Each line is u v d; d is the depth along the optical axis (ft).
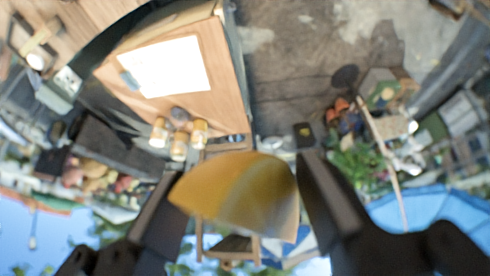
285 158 13.033
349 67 4.086
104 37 1.472
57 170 2.855
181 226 0.173
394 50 3.173
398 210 3.499
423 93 4.783
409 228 2.590
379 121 4.511
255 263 1.780
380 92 3.767
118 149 5.128
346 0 2.308
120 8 0.641
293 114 6.801
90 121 3.902
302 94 5.546
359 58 3.784
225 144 2.994
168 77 1.440
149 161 6.974
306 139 6.920
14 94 3.011
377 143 4.399
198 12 1.249
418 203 2.848
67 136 4.607
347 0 2.301
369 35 2.985
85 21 0.619
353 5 2.368
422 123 7.145
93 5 0.550
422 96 5.026
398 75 3.542
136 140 8.773
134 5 0.654
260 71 4.559
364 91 4.696
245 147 2.965
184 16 1.296
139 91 1.572
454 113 4.029
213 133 2.634
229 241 3.040
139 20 2.190
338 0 2.362
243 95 2.312
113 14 0.659
